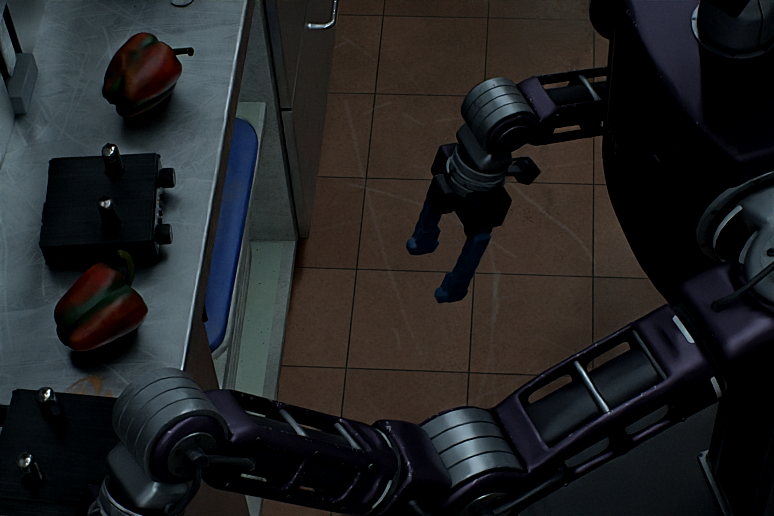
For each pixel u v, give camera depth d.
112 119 1.893
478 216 1.879
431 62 3.149
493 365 2.748
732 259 1.520
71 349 1.712
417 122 3.063
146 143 1.870
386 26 3.208
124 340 1.716
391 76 3.132
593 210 2.927
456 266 1.957
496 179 1.872
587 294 2.823
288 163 2.631
